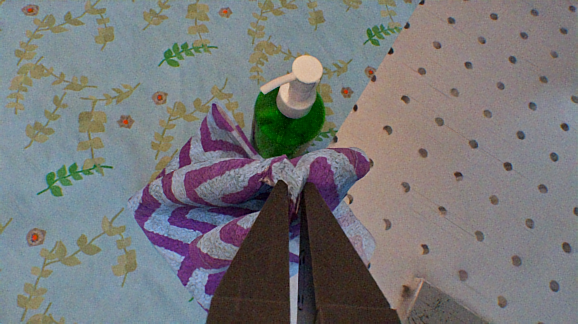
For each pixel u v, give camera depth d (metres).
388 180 0.367
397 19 0.431
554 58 0.452
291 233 0.200
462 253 0.356
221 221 0.302
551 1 0.482
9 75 0.337
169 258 0.298
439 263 0.349
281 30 0.400
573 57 0.458
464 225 0.365
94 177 0.322
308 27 0.407
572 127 0.424
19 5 0.360
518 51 0.447
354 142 0.374
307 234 0.134
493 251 0.362
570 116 0.429
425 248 0.359
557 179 0.399
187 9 0.389
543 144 0.410
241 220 0.191
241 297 0.102
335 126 0.375
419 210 0.362
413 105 0.399
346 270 0.115
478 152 0.394
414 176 0.373
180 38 0.377
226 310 0.094
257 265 0.114
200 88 0.364
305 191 0.156
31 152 0.320
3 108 0.328
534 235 0.374
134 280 0.302
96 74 0.351
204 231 0.300
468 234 0.363
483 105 0.414
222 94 0.366
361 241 0.328
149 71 0.361
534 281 0.359
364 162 0.187
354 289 0.108
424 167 0.378
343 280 0.111
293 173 0.160
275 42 0.394
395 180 0.368
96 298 0.294
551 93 0.435
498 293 0.349
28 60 0.344
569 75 0.448
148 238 0.298
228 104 0.363
